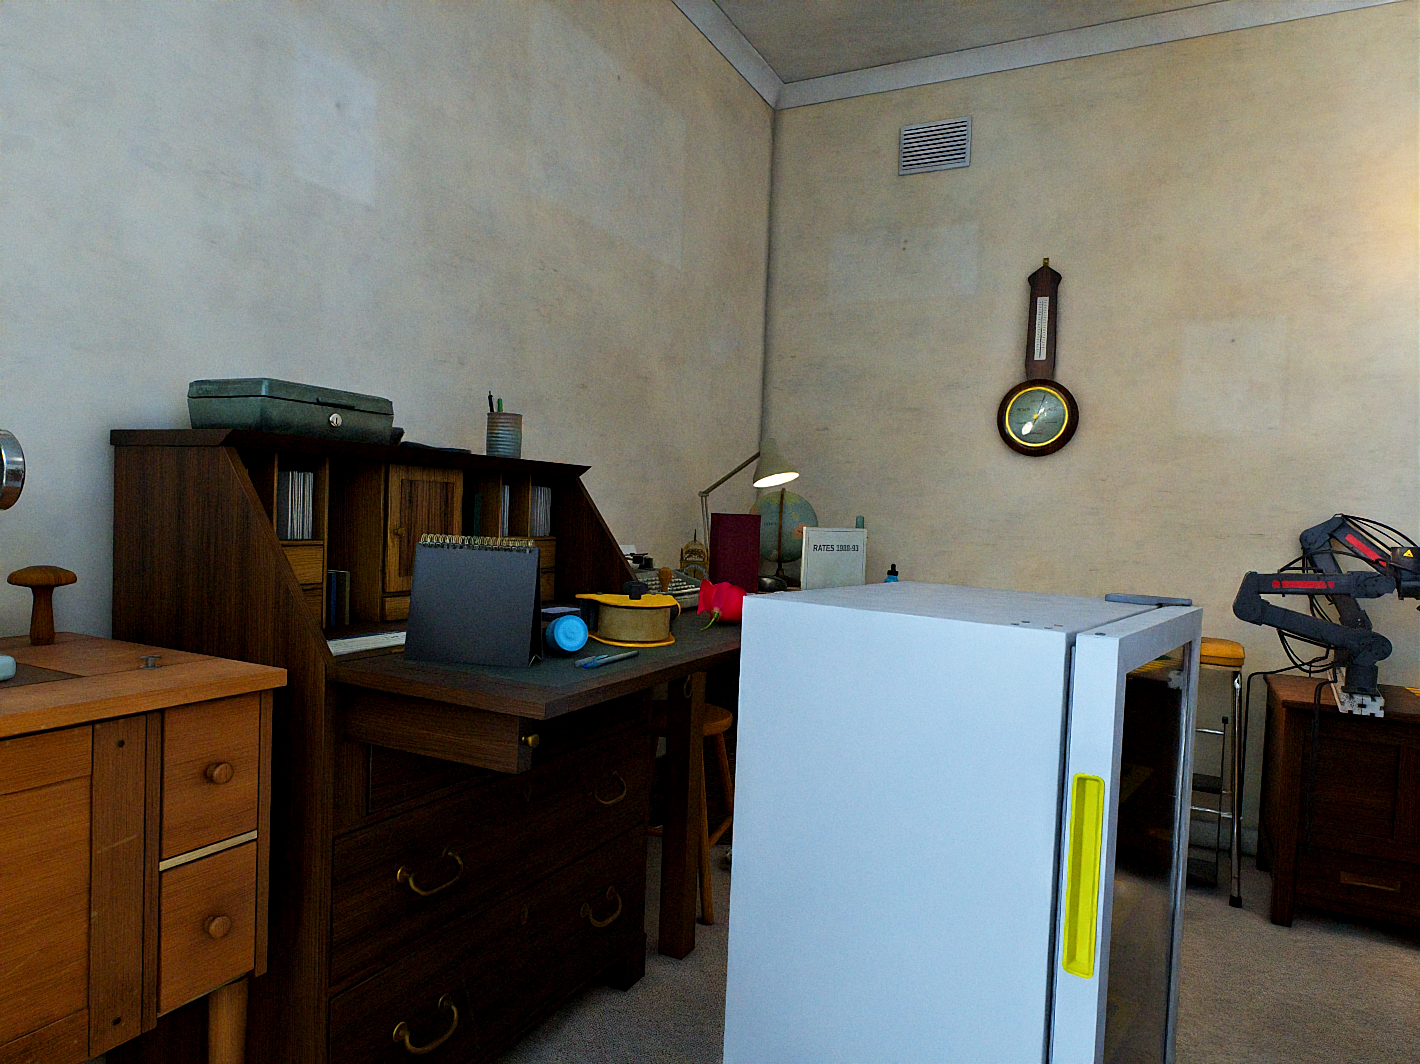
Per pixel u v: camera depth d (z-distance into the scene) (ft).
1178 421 8.969
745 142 10.182
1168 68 8.955
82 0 4.043
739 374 10.367
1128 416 9.171
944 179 9.958
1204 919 7.267
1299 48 8.463
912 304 10.141
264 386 4.134
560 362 7.333
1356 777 6.985
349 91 5.353
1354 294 8.305
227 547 3.858
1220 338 8.793
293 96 5.020
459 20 6.122
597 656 4.077
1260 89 8.609
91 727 2.826
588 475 7.773
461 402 6.336
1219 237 8.782
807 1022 3.574
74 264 4.072
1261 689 8.689
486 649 3.744
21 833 2.675
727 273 9.953
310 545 4.557
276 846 3.750
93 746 2.835
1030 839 3.036
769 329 10.928
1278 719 7.563
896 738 3.332
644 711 5.890
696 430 9.500
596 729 5.375
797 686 3.591
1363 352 8.282
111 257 4.211
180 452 3.990
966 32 9.305
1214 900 7.646
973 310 9.842
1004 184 9.674
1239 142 8.693
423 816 4.129
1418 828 6.797
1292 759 7.150
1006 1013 3.090
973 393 9.858
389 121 5.633
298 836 3.689
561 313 7.310
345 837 3.734
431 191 5.978
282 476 4.407
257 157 4.846
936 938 3.242
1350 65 8.289
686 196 9.042
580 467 6.089
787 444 10.848
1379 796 6.921
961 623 3.177
